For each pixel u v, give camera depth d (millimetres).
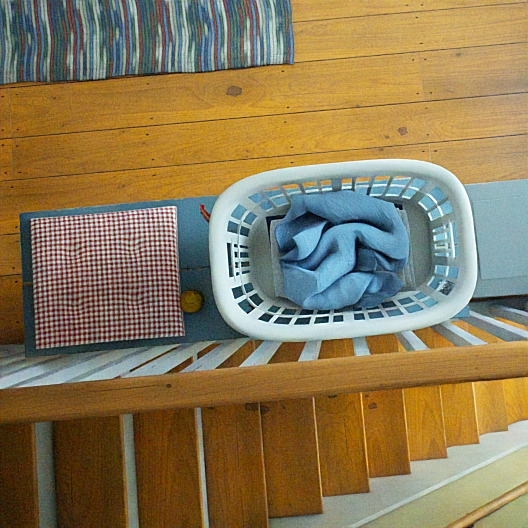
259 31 1990
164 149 1961
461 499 2892
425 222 1469
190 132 1966
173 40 1988
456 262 1283
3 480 2058
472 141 1964
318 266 1328
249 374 995
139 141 1963
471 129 1968
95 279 1419
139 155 1959
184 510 2434
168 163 1956
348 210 1327
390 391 3260
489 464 3328
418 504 2879
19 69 1975
